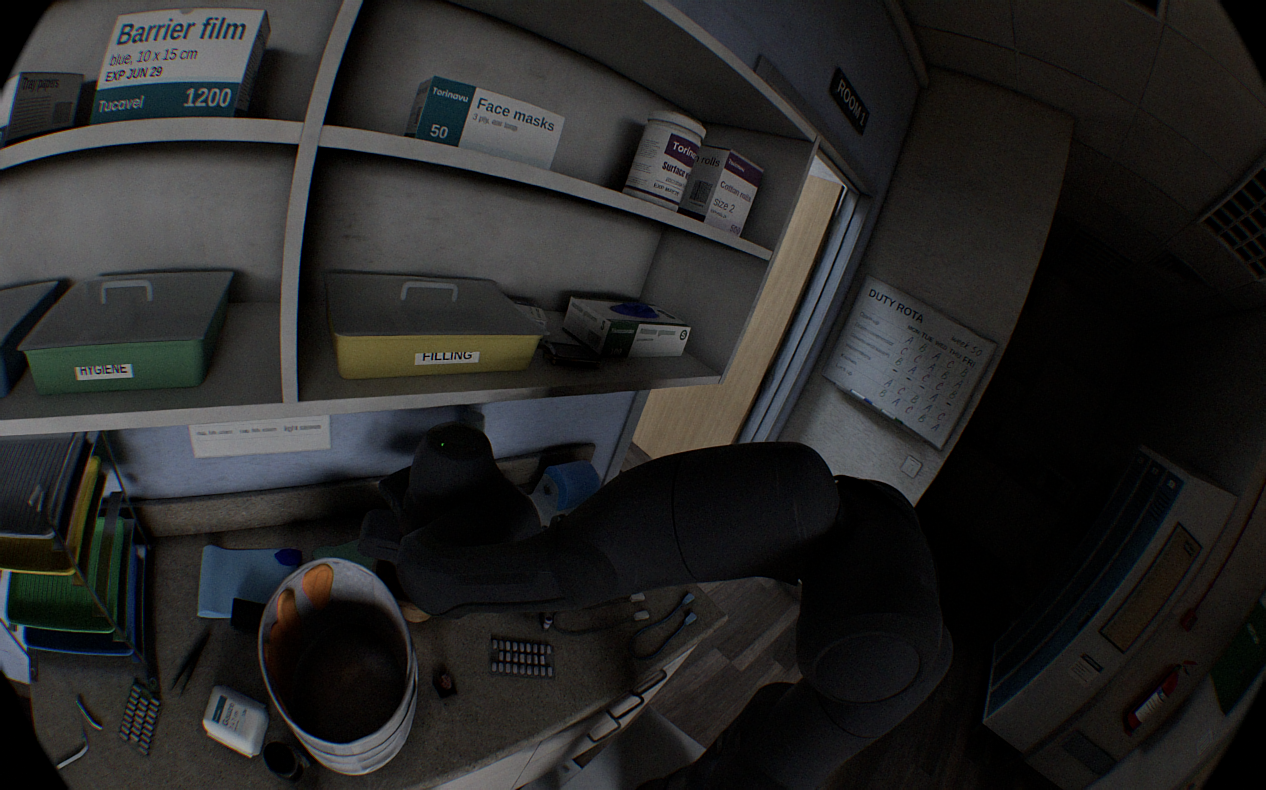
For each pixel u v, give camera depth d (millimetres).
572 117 709
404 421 818
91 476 266
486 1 445
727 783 320
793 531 262
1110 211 1369
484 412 951
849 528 274
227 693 311
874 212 1822
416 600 354
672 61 562
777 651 1872
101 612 179
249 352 394
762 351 2143
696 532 286
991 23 884
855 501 309
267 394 352
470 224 701
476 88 413
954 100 1457
